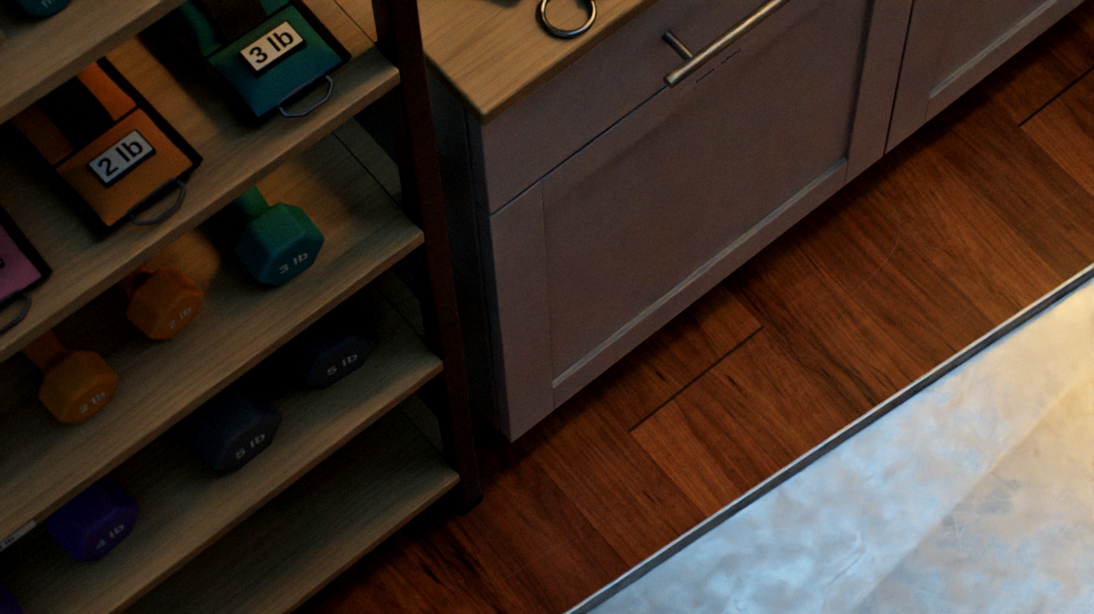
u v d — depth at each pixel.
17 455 2.039
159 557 2.279
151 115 1.860
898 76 2.673
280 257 2.064
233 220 2.133
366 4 1.922
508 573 2.699
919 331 2.829
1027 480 1.780
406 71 1.915
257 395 2.297
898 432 1.794
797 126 2.587
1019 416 1.801
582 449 2.761
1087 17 3.008
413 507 2.601
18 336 1.800
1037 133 2.940
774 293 2.846
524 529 2.720
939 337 2.827
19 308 1.809
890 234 2.880
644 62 2.198
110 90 1.862
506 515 2.727
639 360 2.807
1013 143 2.934
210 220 2.132
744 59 2.346
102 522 2.227
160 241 1.837
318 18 1.894
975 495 1.775
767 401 2.789
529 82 2.037
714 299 2.841
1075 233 2.885
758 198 2.661
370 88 1.891
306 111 1.863
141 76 1.891
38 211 1.842
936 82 2.783
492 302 2.377
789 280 2.853
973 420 1.799
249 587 2.561
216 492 2.306
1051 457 1.788
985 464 1.785
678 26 2.192
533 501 2.734
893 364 2.811
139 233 1.836
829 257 2.866
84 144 1.849
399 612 2.678
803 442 2.769
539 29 2.055
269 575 2.567
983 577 1.749
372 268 2.116
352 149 2.164
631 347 2.704
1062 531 1.765
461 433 2.544
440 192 2.108
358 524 2.592
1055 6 2.853
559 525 2.723
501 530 2.719
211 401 2.271
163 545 2.283
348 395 2.349
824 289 2.849
